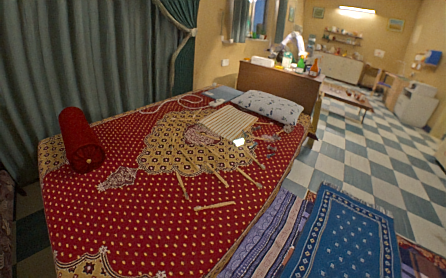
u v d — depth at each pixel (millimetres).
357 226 749
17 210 732
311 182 1171
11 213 556
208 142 1028
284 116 1211
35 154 925
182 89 1786
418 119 1920
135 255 417
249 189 702
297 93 1501
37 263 519
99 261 376
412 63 2726
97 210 547
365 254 585
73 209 525
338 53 4626
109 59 1205
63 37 868
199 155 917
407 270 453
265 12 3162
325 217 858
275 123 1264
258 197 661
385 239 626
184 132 1117
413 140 1589
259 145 1008
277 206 997
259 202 640
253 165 849
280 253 697
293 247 718
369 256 569
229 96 1704
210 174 790
